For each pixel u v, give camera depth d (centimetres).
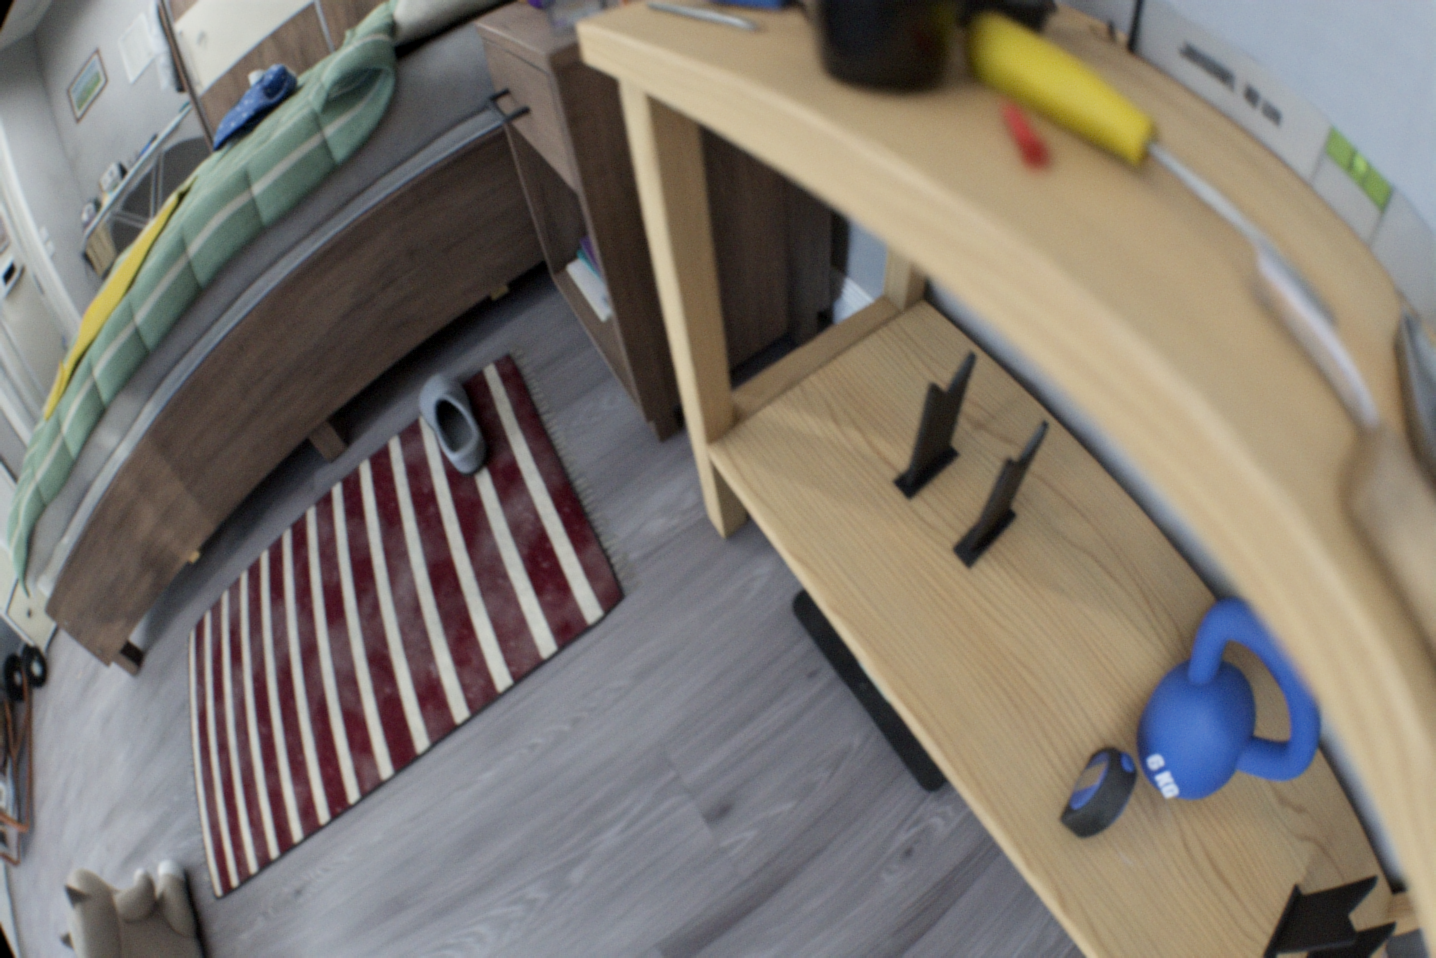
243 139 85.1
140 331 45.2
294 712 65.8
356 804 59.5
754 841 59.0
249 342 66.4
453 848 57.7
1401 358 10.5
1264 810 34.6
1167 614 48.5
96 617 49.8
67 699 54.0
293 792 58.5
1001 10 23.7
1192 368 11.2
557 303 112.3
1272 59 21.6
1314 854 29.1
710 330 53.1
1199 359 11.4
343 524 85.4
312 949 45.5
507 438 92.7
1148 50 26.7
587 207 55.3
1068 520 55.8
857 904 54.1
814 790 61.8
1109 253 13.7
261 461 79.1
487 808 61.0
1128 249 13.9
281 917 46.9
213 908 43.0
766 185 69.4
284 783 59.0
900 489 59.0
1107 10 33.4
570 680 70.5
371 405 102.2
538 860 57.7
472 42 70.1
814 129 18.7
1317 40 16.5
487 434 93.7
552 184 90.8
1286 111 18.8
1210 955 28.5
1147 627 48.2
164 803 50.8
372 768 62.3
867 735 64.8
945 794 59.9
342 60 53.4
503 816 60.5
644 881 56.7
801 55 22.7
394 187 76.3
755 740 65.5
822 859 57.3
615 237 60.1
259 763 60.0
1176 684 37.4
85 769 45.0
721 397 60.5
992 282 15.4
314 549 82.8
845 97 19.4
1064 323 13.6
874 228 18.9
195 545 72.1
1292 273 11.4
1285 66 20.8
